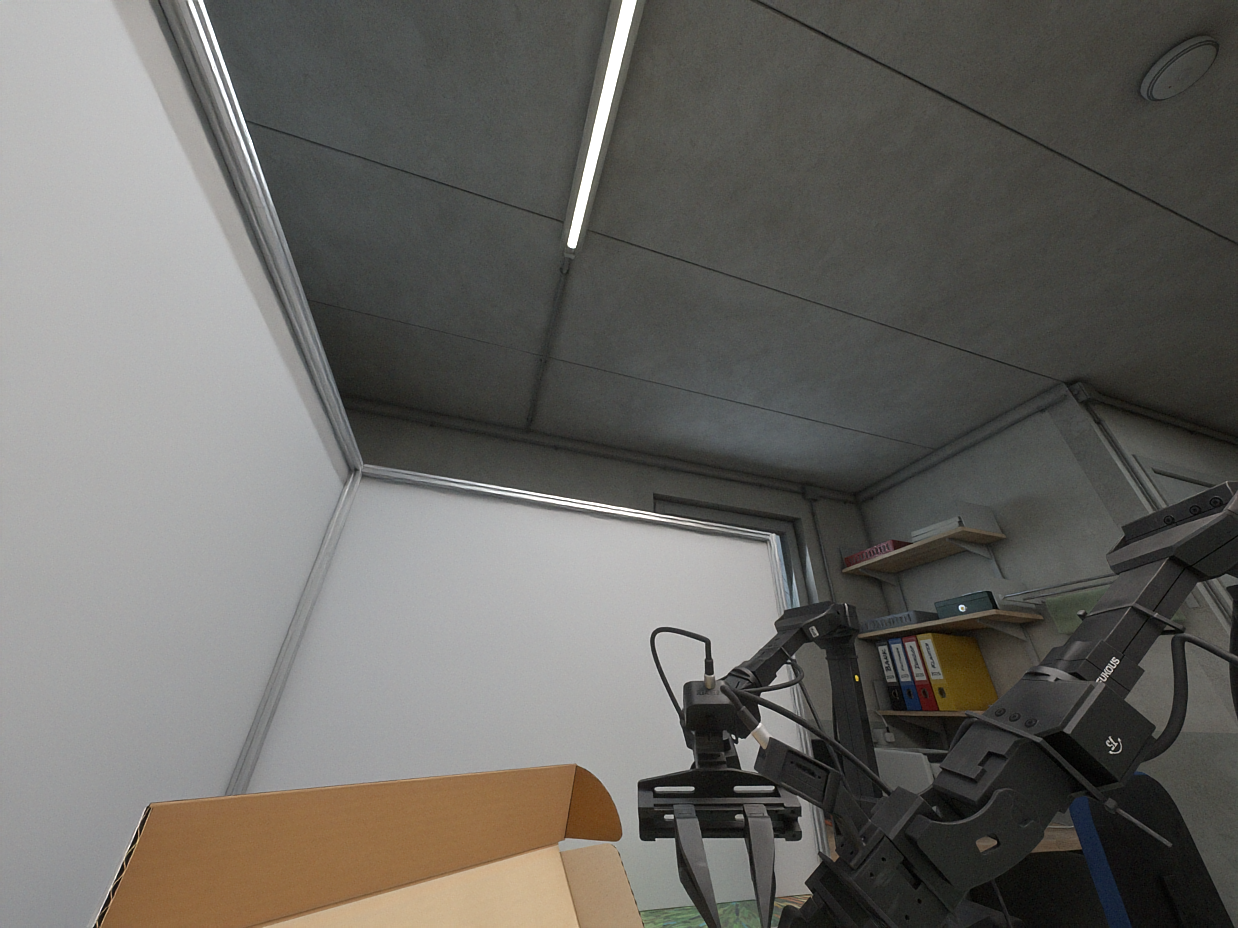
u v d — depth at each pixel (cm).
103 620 35.9
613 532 105.9
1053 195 123.3
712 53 99.0
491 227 136.3
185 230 36.6
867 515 278.0
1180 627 29.3
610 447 247.2
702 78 102.9
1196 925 91.1
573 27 95.9
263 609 63.7
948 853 25.3
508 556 94.7
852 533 272.3
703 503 251.7
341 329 175.2
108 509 34.3
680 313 163.3
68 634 32.9
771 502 264.2
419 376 198.8
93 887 40.5
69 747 34.9
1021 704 29.9
